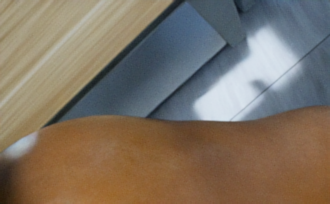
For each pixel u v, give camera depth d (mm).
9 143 417
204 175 74
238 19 773
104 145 71
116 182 65
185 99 1170
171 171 70
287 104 1112
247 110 1136
